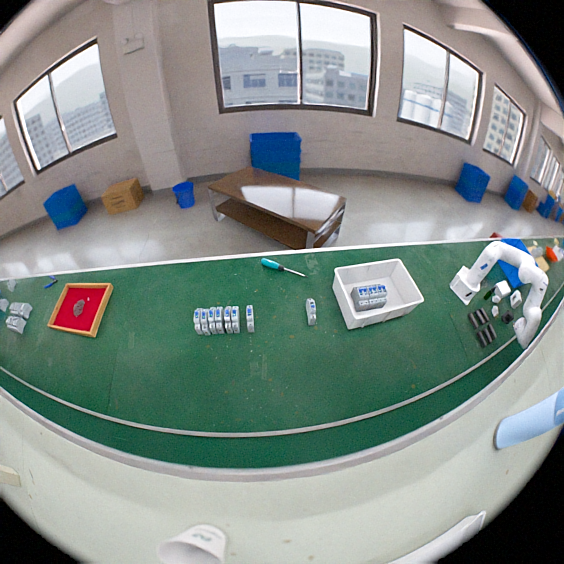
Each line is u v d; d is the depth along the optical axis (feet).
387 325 2.215
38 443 0.505
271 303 2.555
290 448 1.460
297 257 3.034
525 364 0.587
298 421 1.637
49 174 8.043
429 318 2.180
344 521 0.398
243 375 1.989
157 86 5.910
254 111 7.801
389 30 4.199
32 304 2.592
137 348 2.188
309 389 1.845
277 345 2.194
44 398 1.526
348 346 2.110
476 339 1.811
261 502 0.535
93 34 3.435
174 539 0.248
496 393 0.592
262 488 0.589
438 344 1.923
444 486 0.345
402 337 2.082
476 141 7.434
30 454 0.403
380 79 6.299
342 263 2.911
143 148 7.785
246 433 1.571
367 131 8.368
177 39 4.951
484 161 8.306
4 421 0.463
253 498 0.552
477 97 5.413
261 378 1.960
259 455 1.429
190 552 0.243
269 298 2.604
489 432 0.438
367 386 1.782
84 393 1.722
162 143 7.776
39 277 3.067
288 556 0.270
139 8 2.972
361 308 2.316
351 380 1.853
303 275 2.788
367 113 7.871
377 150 9.076
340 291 2.359
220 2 3.931
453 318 2.106
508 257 1.604
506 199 9.455
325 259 2.979
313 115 7.957
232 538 0.374
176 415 1.693
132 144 8.190
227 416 1.704
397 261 2.473
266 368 2.029
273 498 0.548
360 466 0.607
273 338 2.252
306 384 1.883
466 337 1.877
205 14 4.224
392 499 0.422
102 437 1.399
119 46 4.120
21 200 8.524
